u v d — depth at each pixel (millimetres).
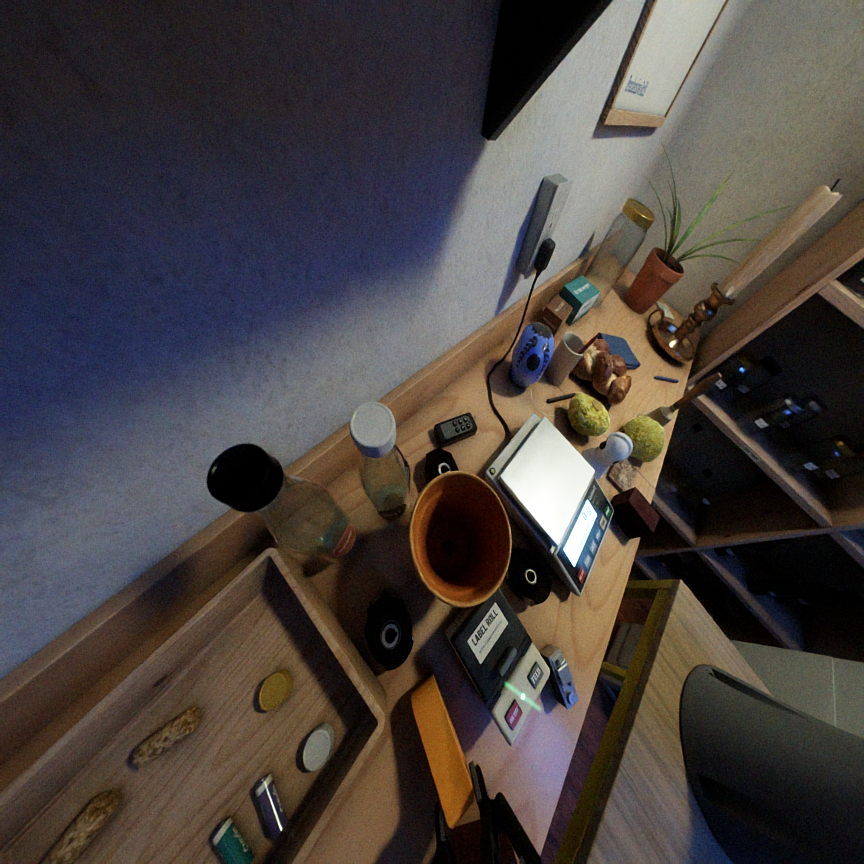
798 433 837
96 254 105
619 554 425
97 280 109
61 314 107
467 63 175
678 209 724
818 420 788
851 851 207
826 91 540
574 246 623
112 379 131
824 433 792
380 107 152
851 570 911
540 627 345
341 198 166
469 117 201
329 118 137
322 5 112
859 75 508
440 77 167
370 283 224
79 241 100
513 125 241
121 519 176
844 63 512
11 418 112
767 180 650
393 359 321
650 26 306
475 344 460
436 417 442
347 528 255
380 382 329
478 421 463
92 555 174
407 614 287
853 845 206
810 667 636
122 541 185
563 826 944
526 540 392
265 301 167
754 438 774
